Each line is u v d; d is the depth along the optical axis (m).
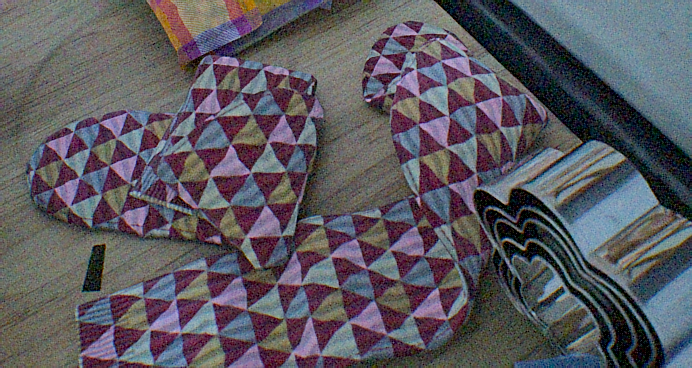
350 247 0.261
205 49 0.339
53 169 0.306
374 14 0.361
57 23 0.380
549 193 0.197
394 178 0.292
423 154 0.265
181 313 0.252
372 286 0.250
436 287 0.253
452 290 0.250
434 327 0.242
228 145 0.264
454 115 0.277
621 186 0.196
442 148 0.267
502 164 0.271
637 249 0.184
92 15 0.382
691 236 0.183
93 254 0.280
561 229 0.194
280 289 0.257
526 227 0.218
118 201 0.291
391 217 0.274
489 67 0.329
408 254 0.263
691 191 0.289
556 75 0.340
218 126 0.266
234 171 0.260
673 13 0.296
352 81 0.331
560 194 0.196
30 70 0.357
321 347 0.233
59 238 0.287
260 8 0.351
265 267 0.252
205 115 0.309
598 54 0.297
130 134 0.315
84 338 0.252
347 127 0.312
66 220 0.288
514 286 0.242
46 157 0.311
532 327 0.244
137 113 0.324
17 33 0.377
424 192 0.255
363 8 0.365
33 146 0.322
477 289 0.256
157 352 0.245
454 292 0.248
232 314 0.249
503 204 0.228
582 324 0.234
